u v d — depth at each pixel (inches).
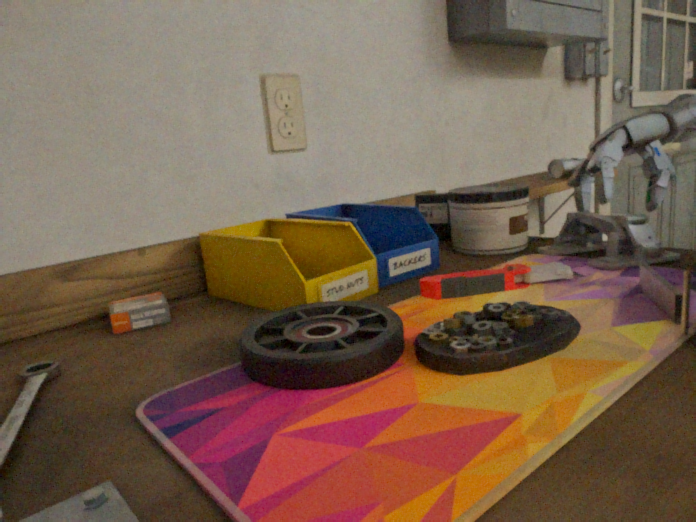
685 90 68.08
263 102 28.91
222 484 10.80
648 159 27.34
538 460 10.61
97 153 23.81
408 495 9.94
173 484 11.21
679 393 12.89
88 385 16.65
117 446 12.92
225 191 28.09
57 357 19.37
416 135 37.07
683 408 12.23
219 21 26.83
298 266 27.23
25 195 22.19
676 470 10.16
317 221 25.22
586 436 11.51
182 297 25.94
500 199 27.64
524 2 34.91
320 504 9.93
